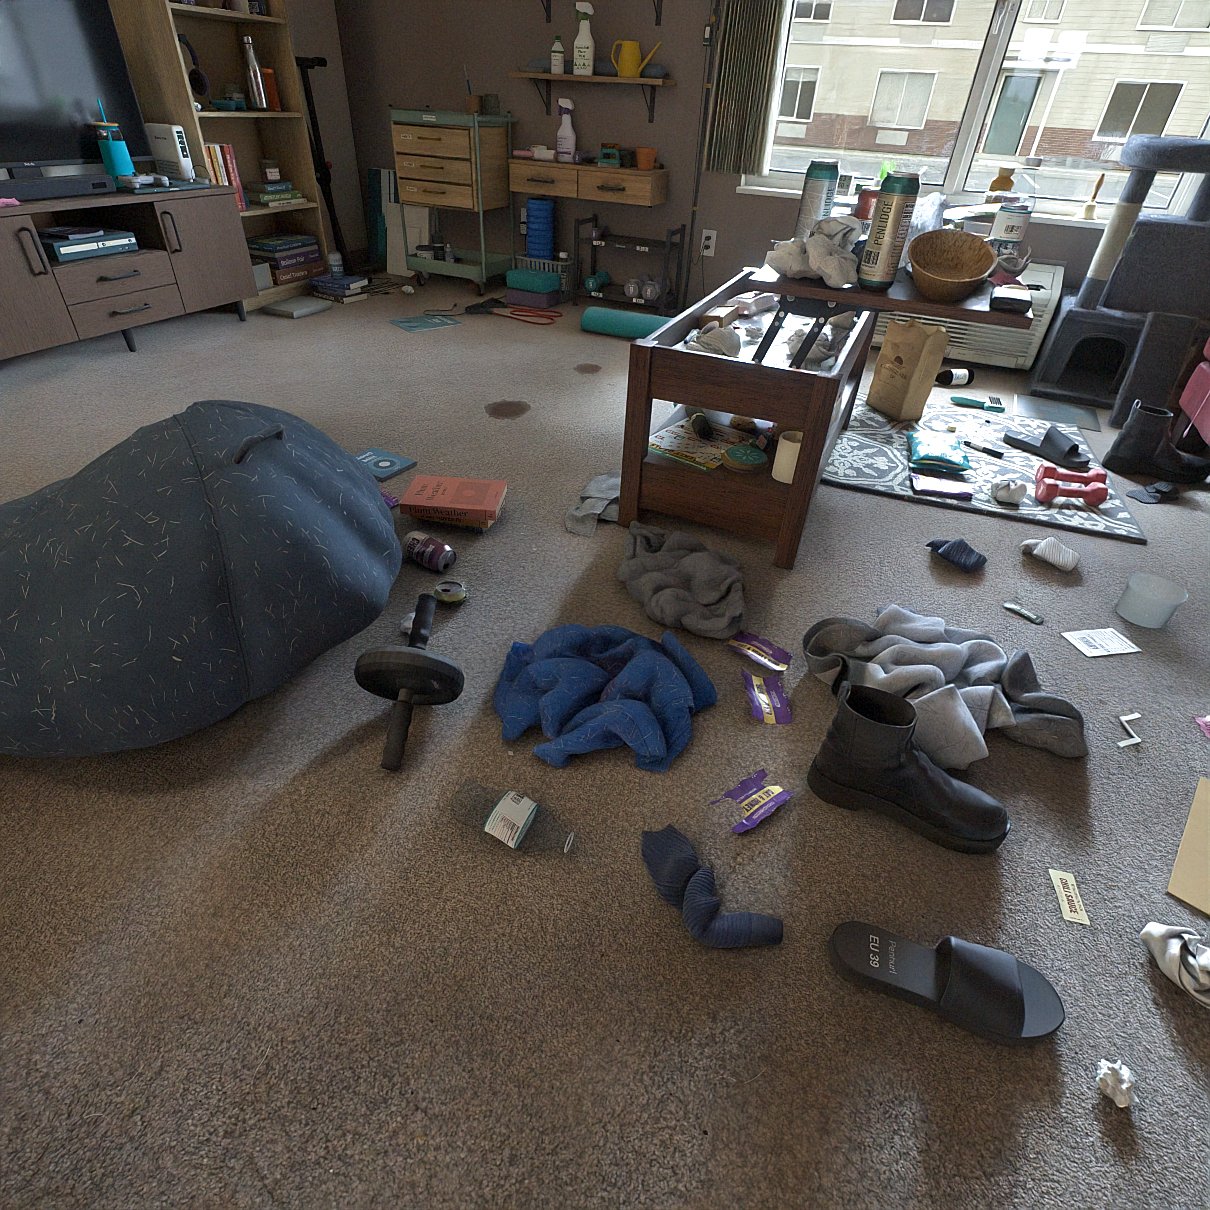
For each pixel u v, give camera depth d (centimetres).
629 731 111.2
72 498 92.8
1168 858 103.8
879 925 93.0
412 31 342.4
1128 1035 83.3
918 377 236.5
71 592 89.7
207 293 281.2
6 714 89.1
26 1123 71.2
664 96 314.2
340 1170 69.3
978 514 191.3
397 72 355.7
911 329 232.9
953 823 101.3
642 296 350.5
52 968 83.5
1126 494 205.9
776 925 90.3
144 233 260.6
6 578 89.3
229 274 287.8
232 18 285.1
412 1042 78.9
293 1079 75.4
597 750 115.5
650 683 119.6
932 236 130.1
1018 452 226.8
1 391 228.1
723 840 102.6
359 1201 67.5
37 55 229.6
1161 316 244.9
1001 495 194.2
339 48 360.0
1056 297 276.5
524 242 376.6
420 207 379.2
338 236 369.5
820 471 177.8
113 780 105.9
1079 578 166.8
